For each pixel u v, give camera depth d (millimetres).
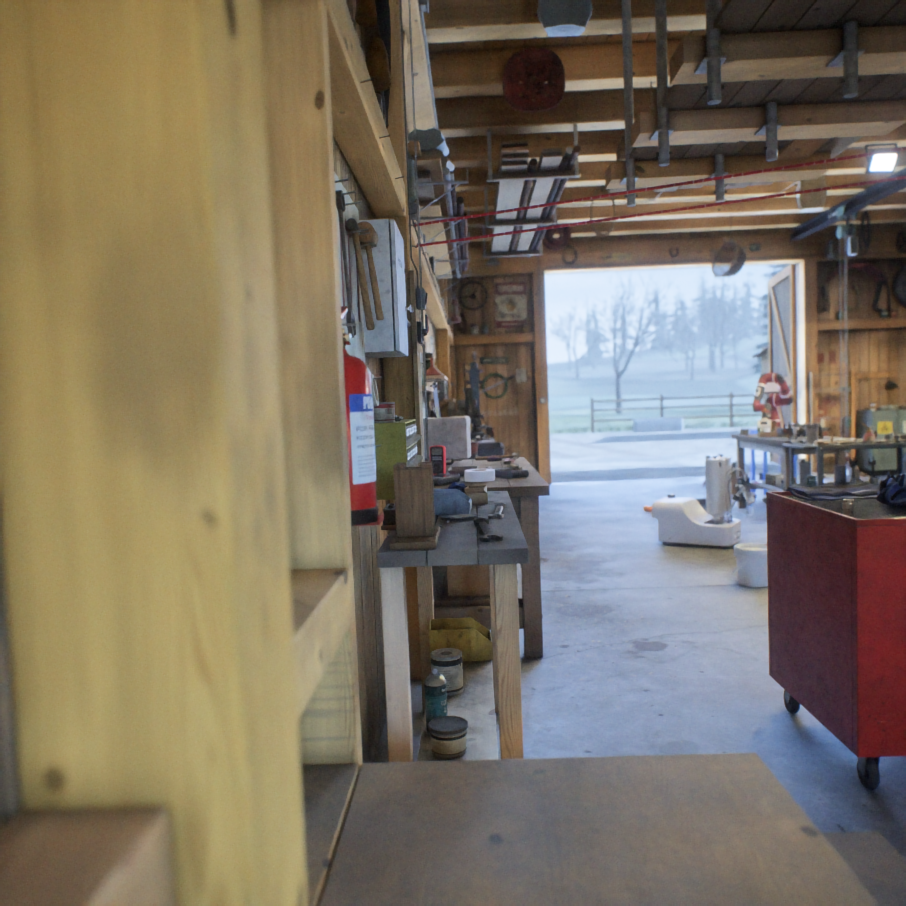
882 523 2389
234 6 729
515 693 2052
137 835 630
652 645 4036
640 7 4687
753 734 2947
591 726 3075
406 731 2065
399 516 2119
